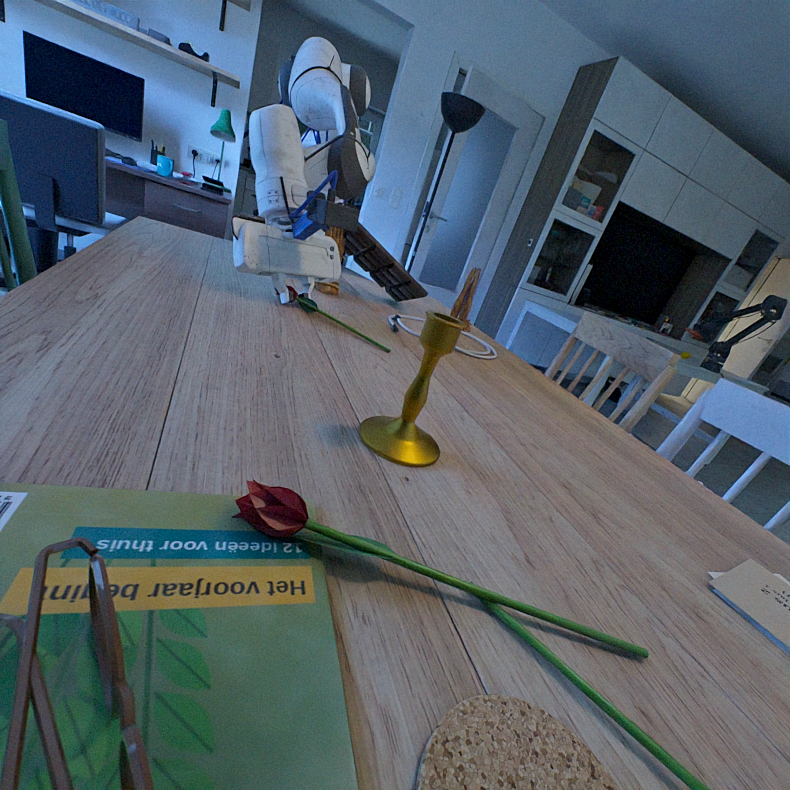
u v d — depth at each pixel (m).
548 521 0.359
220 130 2.309
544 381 0.813
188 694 0.158
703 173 3.505
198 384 0.376
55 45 2.118
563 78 3.156
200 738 0.148
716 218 3.797
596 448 0.565
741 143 3.824
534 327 3.737
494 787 0.162
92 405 0.301
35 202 1.808
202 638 0.178
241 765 0.145
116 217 2.249
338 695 0.175
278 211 0.668
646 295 4.358
